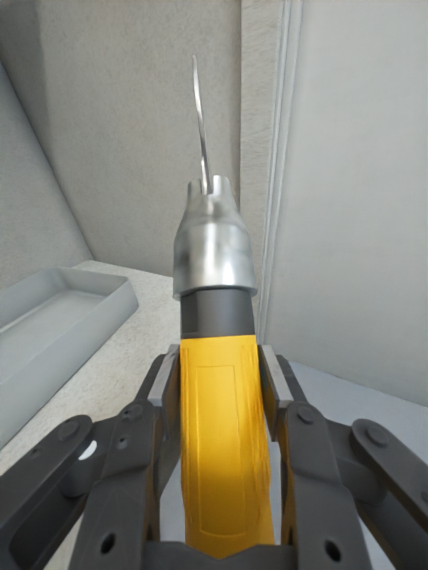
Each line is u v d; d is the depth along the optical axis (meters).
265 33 0.255
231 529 0.066
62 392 0.280
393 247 0.378
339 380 0.266
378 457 0.052
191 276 0.091
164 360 0.092
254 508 0.069
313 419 0.061
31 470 0.050
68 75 0.408
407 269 0.388
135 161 0.450
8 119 0.485
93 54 0.366
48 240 0.609
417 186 0.320
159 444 0.070
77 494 0.059
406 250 0.372
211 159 0.378
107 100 0.401
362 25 0.261
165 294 0.463
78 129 0.468
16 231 0.538
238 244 0.097
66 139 0.499
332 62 0.289
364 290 0.445
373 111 0.297
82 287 0.472
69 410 0.259
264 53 0.265
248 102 0.299
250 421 0.078
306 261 0.465
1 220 0.508
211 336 0.084
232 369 0.082
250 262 0.101
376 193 0.346
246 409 0.079
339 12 0.263
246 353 0.086
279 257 0.489
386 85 0.279
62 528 0.054
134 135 0.417
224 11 0.268
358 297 0.459
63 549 0.177
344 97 0.302
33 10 0.369
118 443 0.056
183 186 0.433
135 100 0.378
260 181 0.351
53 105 0.462
